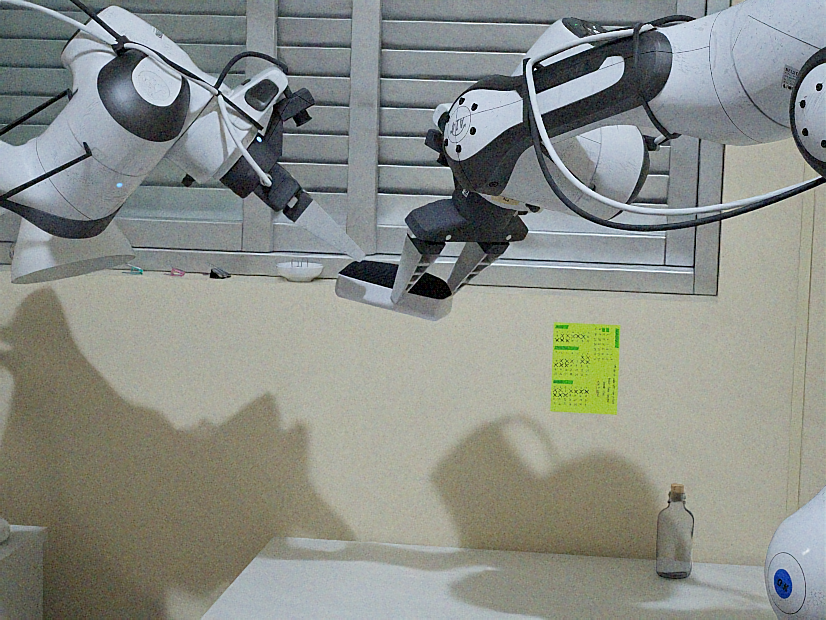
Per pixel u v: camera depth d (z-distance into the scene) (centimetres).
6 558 217.4
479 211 182.6
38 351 232.2
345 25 232.0
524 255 234.3
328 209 235.3
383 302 190.6
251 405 229.5
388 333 226.2
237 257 234.0
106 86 173.5
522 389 224.8
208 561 232.4
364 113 232.6
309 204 183.7
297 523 230.4
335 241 186.0
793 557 136.7
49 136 177.9
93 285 230.4
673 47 152.2
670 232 231.6
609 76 154.6
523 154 163.3
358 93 232.4
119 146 174.1
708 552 224.1
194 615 233.4
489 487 226.7
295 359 228.1
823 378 220.0
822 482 221.4
